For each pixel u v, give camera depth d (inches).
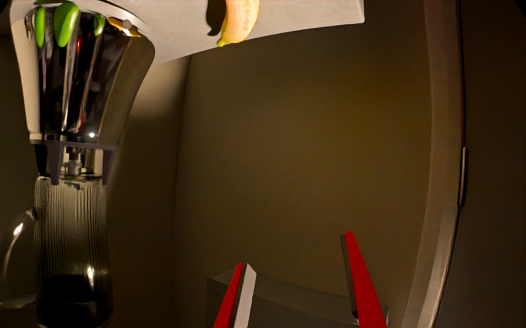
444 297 12.55
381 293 14.65
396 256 14.35
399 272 14.16
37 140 8.30
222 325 3.05
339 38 16.41
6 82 10.67
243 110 20.46
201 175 22.61
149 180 21.48
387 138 14.89
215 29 10.99
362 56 15.61
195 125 23.17
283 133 18.61
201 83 23.00
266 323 14.86
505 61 11.03
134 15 9.34
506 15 10.91
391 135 14.75
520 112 10.71
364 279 2.63
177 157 24.25
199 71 23.22
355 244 3.16
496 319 10.95
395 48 14.41
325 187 16.94
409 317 13.08
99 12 7.71
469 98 12.14
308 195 17.55
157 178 22.28
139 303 20.68
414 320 12.89
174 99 23.04
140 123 20.01
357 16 8.63
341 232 16.29
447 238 12.39
